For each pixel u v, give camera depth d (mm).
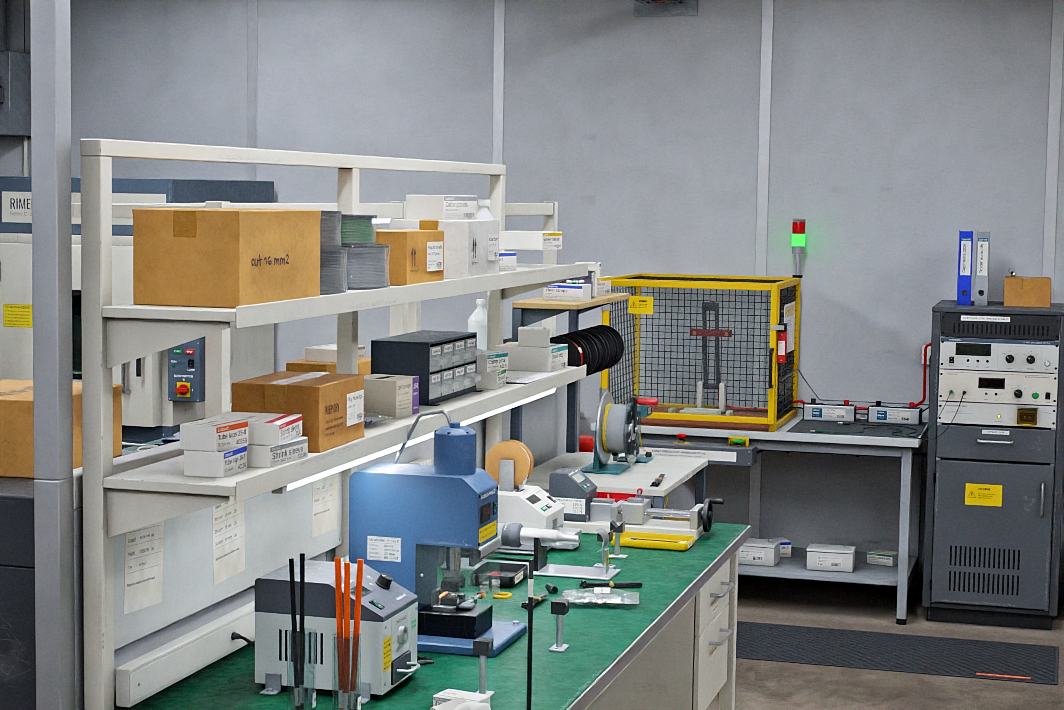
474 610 3884
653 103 8720
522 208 6086
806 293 8592
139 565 3417
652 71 8709
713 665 5097
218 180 8632
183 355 8186
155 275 3247
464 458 3841
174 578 3556
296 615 3468
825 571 8063
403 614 3525
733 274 8680
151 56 9426
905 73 8385
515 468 4940
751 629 7708
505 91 8918
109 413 3242
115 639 3342
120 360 3218
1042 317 7664
